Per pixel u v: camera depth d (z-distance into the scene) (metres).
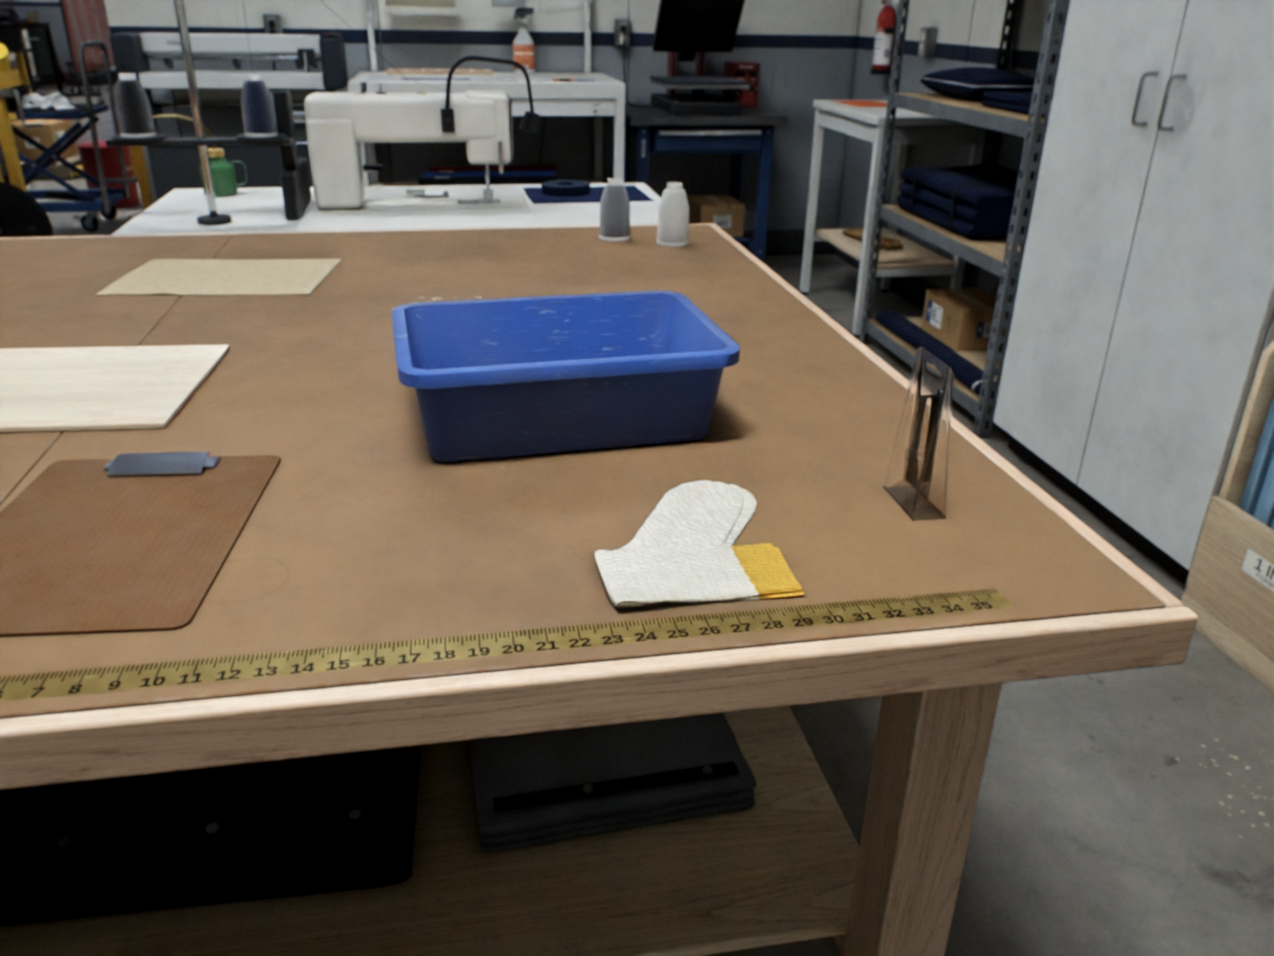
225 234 2.018
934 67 4.207
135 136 1.996
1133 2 2.314
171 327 1.449
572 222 2.186
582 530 0.913
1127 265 2.396
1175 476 2.274
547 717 0.727
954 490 1.002
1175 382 2.256
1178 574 2.370
